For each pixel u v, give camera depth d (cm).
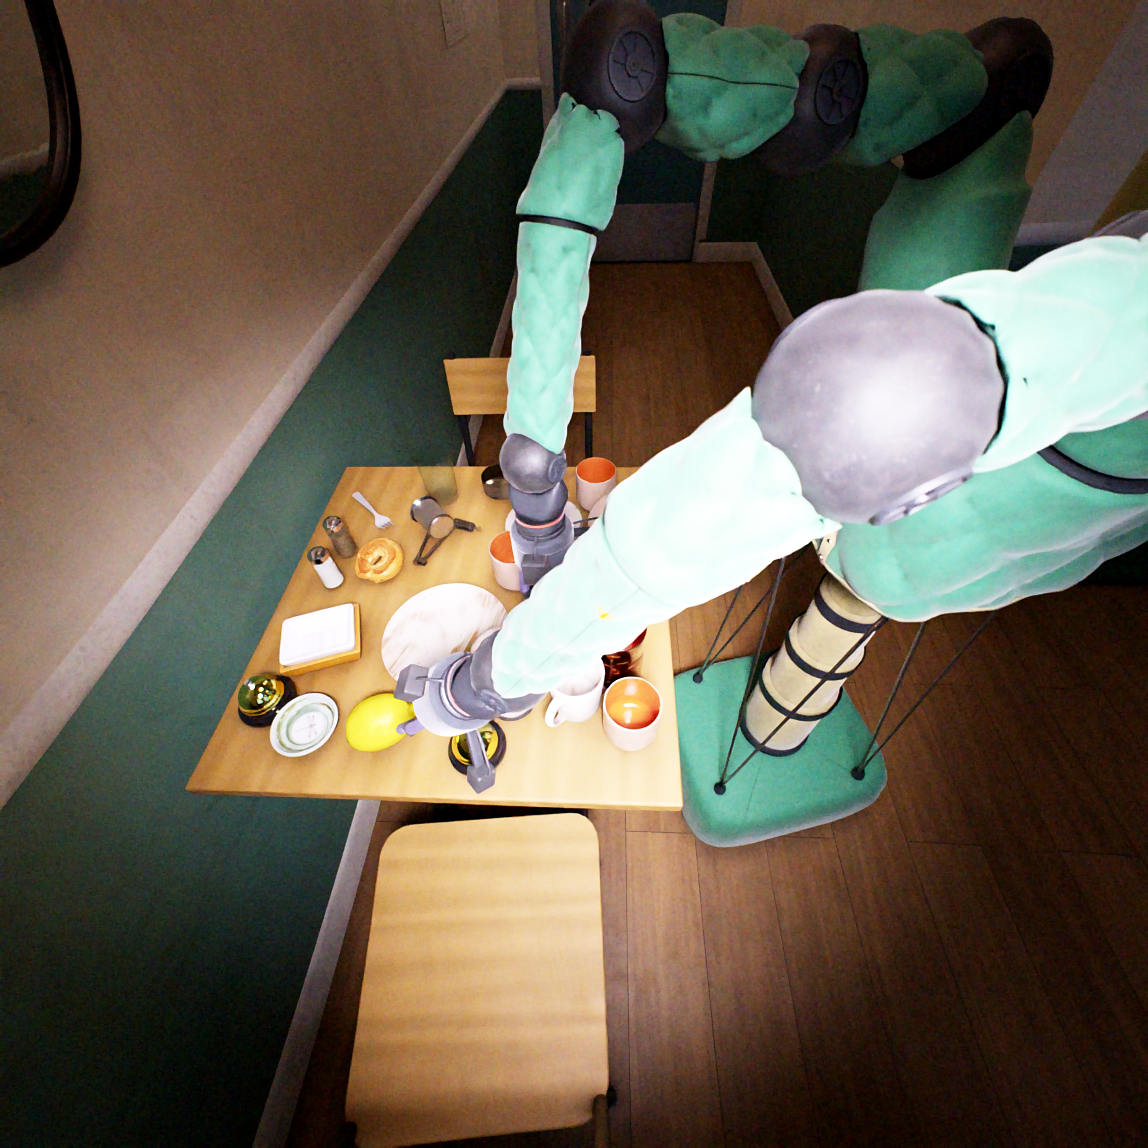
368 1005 78.8
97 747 62.4
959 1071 106.0
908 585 58.0
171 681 72.5
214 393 79.6
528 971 80.8
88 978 62.9
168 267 71.4
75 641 59.6
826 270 241.7
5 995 54.7
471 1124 71.0
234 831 85.5
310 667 80.8
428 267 173.6
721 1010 111.8
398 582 94.3
